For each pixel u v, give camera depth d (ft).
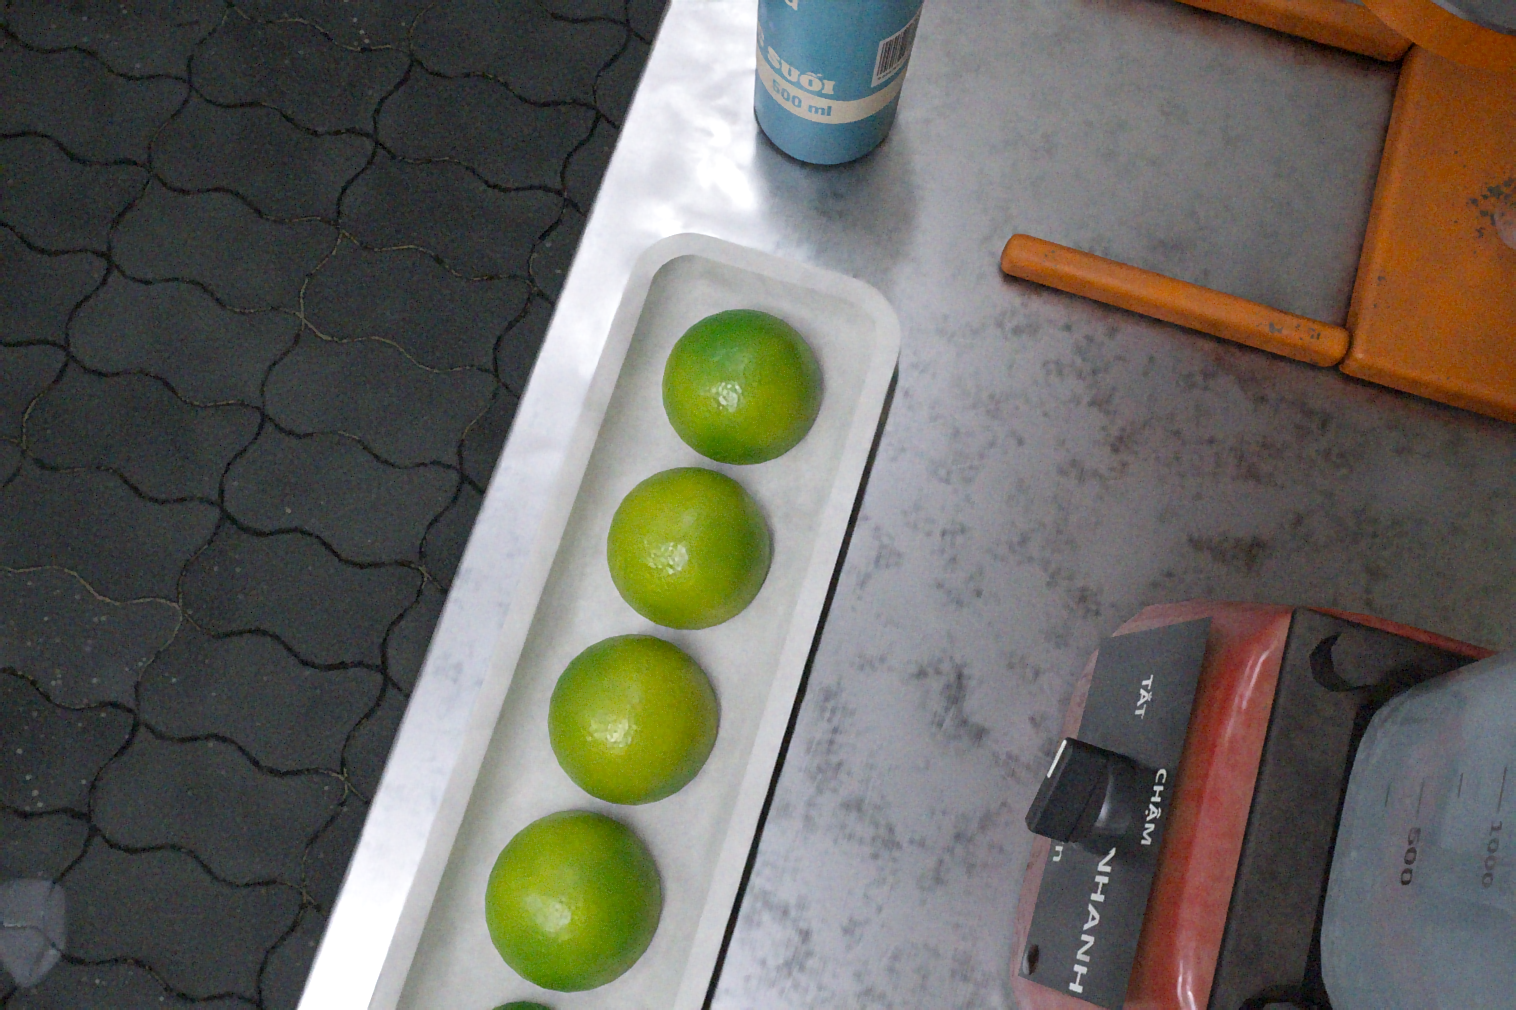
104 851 4.636
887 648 2.026
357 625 4.839
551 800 1.952
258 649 4.810
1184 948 1.418
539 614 1.973
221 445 4.983
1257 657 1.492
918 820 1.967
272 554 4.892
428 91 5.342
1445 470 2.113
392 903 1.923
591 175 5.274
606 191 2.189
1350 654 1.418
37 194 5.199
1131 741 1.635
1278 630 1.502
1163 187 2.215
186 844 4.647
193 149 5.259
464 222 5.214
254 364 5.059
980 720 2.004
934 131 2.229
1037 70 2.260
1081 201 2.206
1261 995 1.386
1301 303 2.173
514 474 2.075
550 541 1.985
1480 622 2.057
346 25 5.401
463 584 2.033
